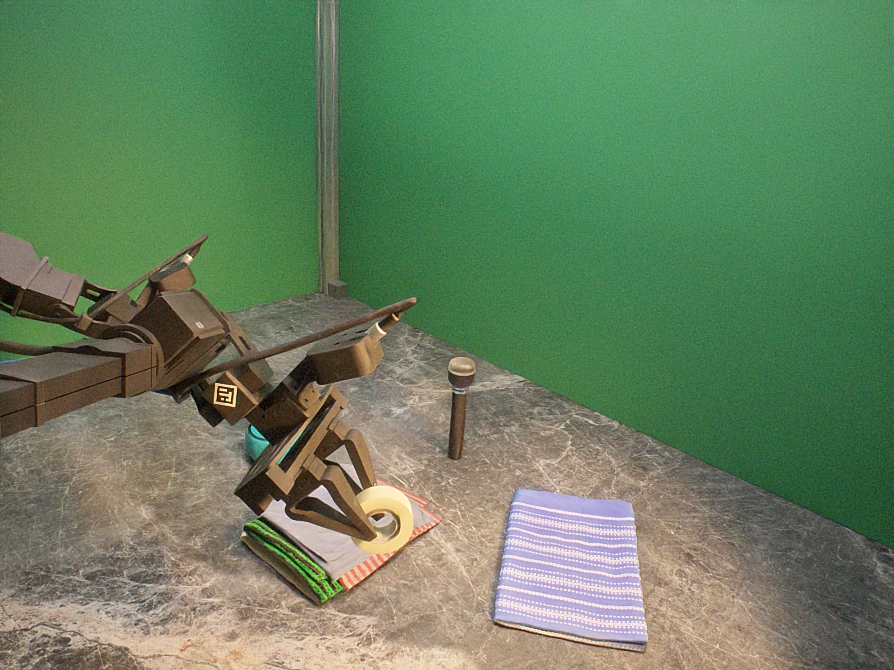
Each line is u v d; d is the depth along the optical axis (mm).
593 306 1059
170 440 937
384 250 1434
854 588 730
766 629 667
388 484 871
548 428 1044
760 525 836
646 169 929
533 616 657
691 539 803
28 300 643
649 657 628
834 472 835
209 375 441
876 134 707
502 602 671
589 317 1070
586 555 750
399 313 443
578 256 1056
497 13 1051
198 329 381
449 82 1168
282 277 1516
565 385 1145
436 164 1246
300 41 1345
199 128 1250
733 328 892
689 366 957
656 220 938
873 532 814
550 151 1045
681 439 997
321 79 1397
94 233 1169
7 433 250
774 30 757
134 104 1145
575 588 699
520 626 650
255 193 1390
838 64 717
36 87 1021
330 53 1374
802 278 807
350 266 1547
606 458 970
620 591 695
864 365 777
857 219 744
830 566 765
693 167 877
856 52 701
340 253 1565
